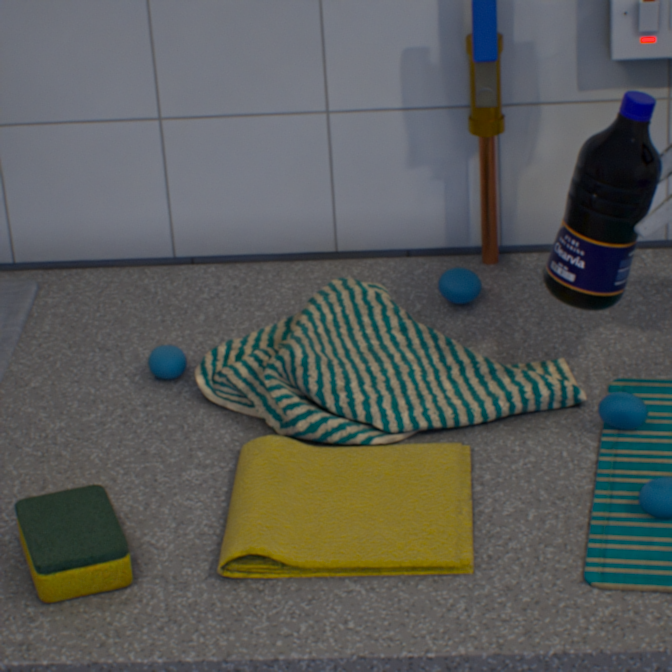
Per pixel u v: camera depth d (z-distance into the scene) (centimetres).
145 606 135.4
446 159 180.4
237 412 159.1
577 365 162.8
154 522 145.0
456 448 150.7
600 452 149.5
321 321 161.4
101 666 130.2
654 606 131.8
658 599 132.5
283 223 184.0
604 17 173.7
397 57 176.2
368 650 129.3
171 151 181.3
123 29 176.3
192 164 181.8
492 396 154.8
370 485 146.7
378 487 146.4
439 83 177.1
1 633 133.6
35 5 175.7
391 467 148.5
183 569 139.2
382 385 155.4
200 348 169.7
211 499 147.4
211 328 173.0
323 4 174.4
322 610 133.7
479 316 171.9
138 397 162.4
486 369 157.5
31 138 181.4
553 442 151.8
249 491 144.9
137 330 173.5
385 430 153.0
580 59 175.5
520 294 175.3
